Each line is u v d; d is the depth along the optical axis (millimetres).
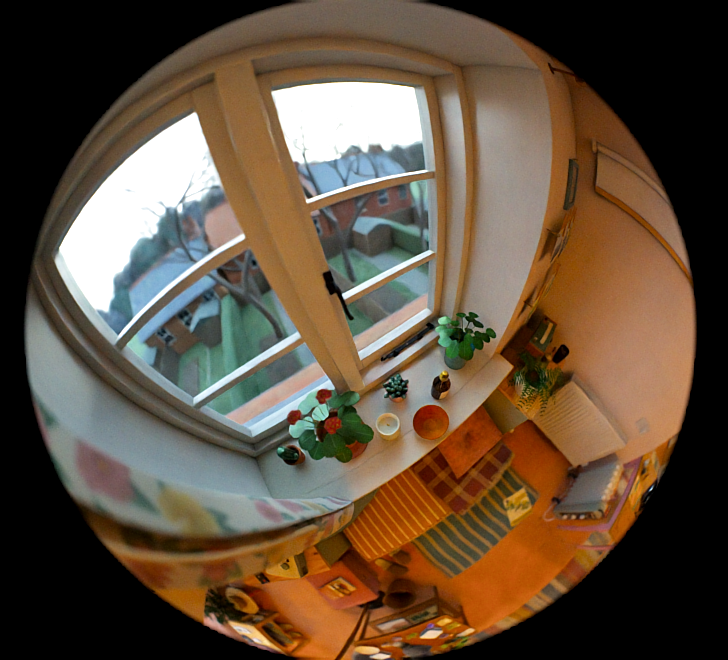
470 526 870
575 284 624
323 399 455
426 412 653
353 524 770
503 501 912
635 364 333
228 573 70
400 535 690
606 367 542
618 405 450
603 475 401
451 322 725
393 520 758
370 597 446
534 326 993
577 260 559
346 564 665
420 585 594
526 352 696
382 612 416
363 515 797
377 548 651
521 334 946
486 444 827
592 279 516
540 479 906
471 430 879
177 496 99
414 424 620
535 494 835
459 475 800
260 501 223
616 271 366
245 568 94
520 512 787
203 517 102
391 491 873
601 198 279
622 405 417
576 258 560
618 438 371
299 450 599
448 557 732
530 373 700
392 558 828
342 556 753
